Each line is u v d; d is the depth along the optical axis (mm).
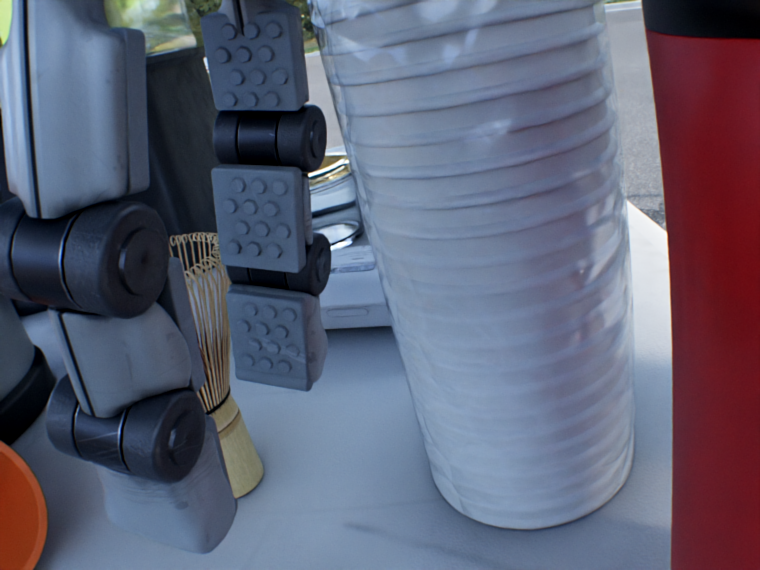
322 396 299
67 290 59
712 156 63
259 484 247
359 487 233
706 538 89
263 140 105
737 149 58
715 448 80
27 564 214
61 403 72
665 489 192
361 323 344
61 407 72
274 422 287
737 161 59
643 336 278
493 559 186
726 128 59
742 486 75
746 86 54
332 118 6273
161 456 69
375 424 268
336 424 275
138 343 67
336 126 5707
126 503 80
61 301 60
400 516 214
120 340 66
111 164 57
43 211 58
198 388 79
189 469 76
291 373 123
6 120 59
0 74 58
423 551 196
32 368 351
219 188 108
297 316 116
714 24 55
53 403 72
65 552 228
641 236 376
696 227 71
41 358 368
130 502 79
